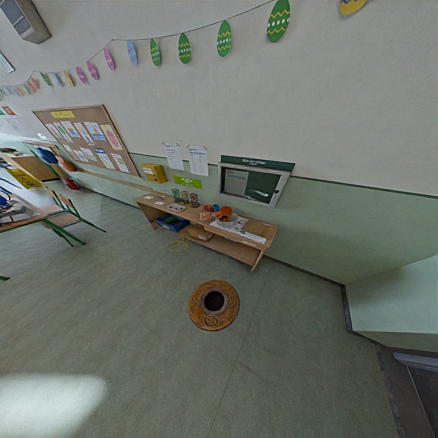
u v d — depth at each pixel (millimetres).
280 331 1098
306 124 680
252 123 785
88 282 1389
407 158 604
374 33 447
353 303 1198
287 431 727
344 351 1009
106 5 718
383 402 819
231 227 1202
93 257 1660
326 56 519
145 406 777
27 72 1388
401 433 733
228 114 810
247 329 1102
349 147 666
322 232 1085
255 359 956
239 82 687
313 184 863
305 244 1265
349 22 453
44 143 2550
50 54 1102
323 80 561
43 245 1797
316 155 750
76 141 1924
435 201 659
